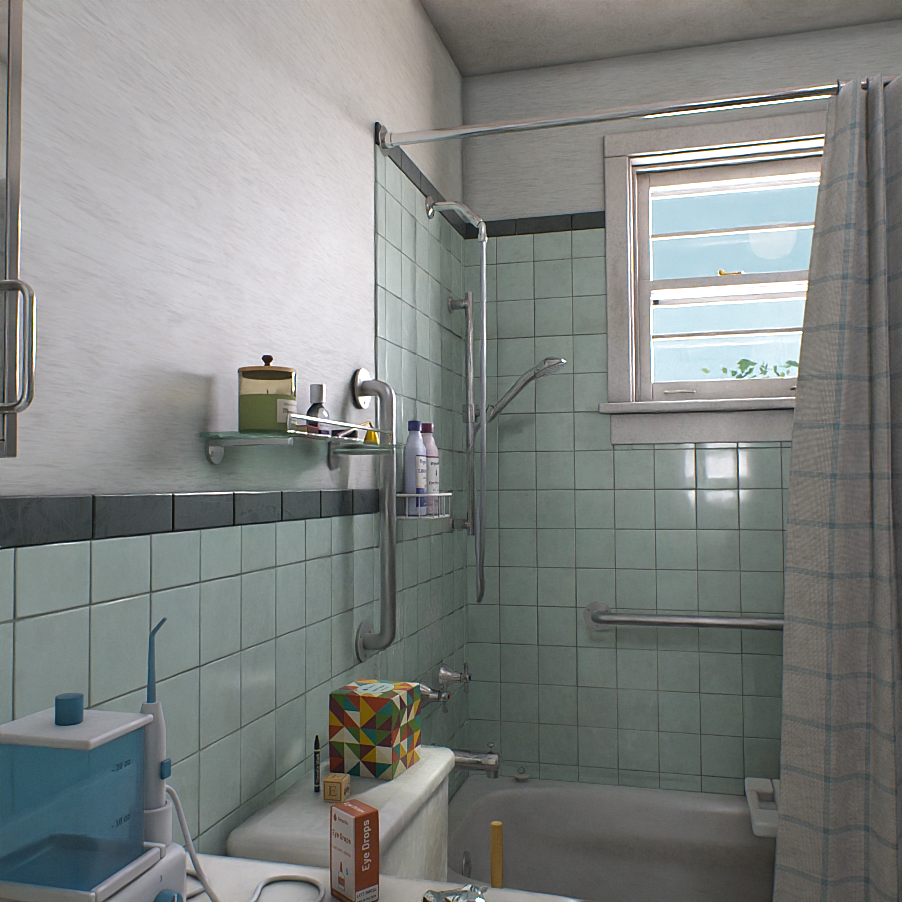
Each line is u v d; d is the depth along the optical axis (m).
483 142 2.584
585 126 2.506
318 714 1.513
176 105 1.131
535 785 2.401
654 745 2.387
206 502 1.168
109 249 0.994
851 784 1.571
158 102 1.092
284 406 1.200
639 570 2.415
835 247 1.588
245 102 1.310
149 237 1.069
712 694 2.352
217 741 1.194
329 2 1.630
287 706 1.398
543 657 2.475
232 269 1.264
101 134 0.984
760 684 2.321
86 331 0.954
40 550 0.872
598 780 2.423
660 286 2.507
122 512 0.994
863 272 1.618
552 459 2.489
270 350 1.375
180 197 1.136
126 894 0.698
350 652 1.660
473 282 2.570
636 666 2.407
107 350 0.988
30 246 0.874
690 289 2.499
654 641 2.397
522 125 1.798
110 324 0.994
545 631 2.476
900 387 1.557
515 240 2.542
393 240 1.947
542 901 0.854
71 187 0.934
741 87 2.396
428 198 2.194
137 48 1.052
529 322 2.522
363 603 1.730
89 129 0.964
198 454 1.167
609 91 2.491
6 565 0.829
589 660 2.441
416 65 2.159
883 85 1.621
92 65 0.971
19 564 0.844
